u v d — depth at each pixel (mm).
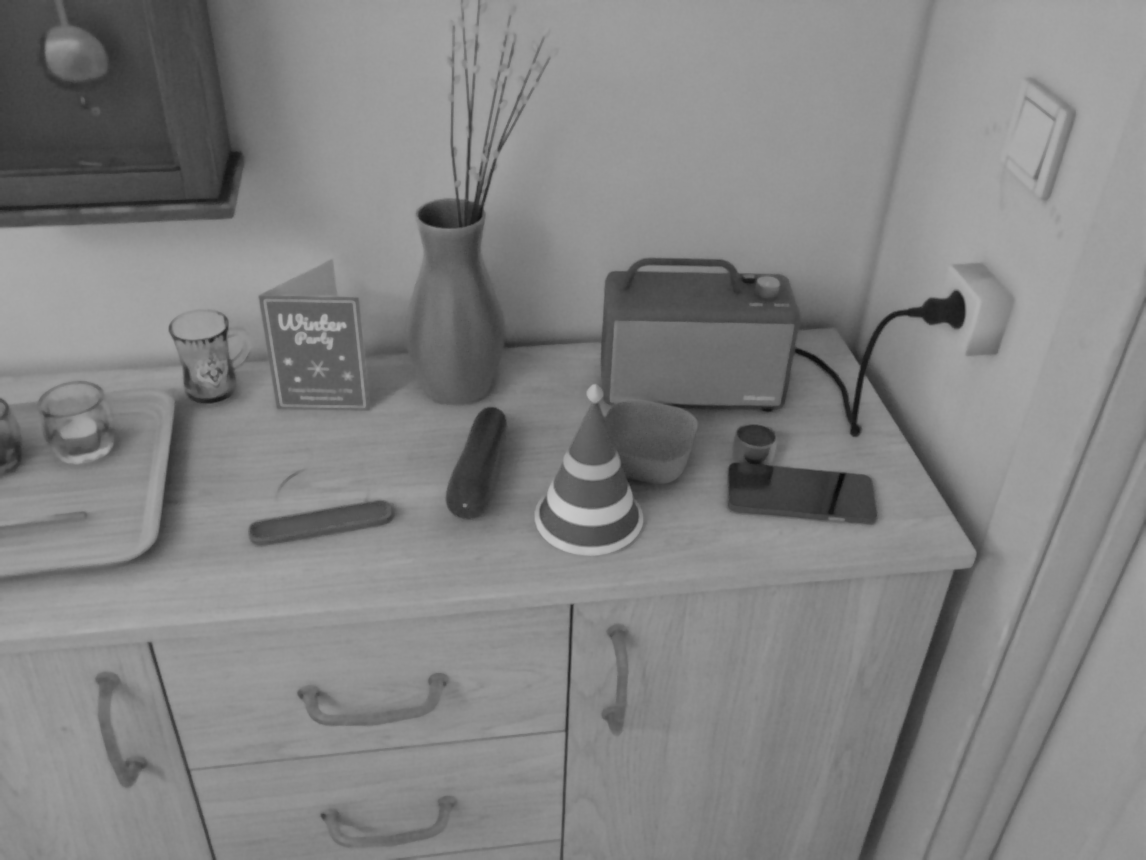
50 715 1064
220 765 1146
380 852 1282
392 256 1291
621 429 1223
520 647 1105
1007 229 1083
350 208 1247
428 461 1191
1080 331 956
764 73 1223
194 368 1224
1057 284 1006
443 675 1110
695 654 1151
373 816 1238
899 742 1422
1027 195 1044
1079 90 954
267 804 1197
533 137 1229
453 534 1102
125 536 1081
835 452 1224
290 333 1196
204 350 1208
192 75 1014
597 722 1196
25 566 1020
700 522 1127
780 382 1244
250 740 1129
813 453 1221
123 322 1291
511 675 1128
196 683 1067
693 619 1118
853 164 1308
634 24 1169
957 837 1337
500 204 1272
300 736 1137
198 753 1130
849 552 1098
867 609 1148
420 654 1089
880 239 1374
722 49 1200
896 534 1121
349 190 1234
